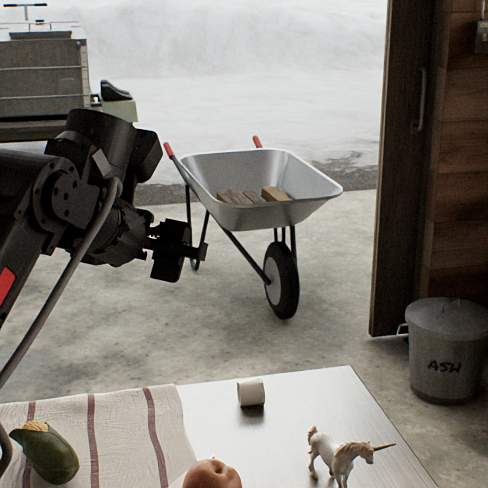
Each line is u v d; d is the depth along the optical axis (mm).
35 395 3089
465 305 3056
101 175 716
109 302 3851
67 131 718
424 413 2970
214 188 4158
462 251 3217
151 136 805
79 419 1365
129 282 4067
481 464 2689
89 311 3761
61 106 5367
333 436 1321
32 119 5425
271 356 3365
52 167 652
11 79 5241
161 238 822
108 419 1366
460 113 3018
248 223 3654
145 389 1445
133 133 742
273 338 3512
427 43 3078
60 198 653
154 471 1235
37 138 5283
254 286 4019
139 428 1341
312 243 4561
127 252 790
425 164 3181
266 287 3741
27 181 637
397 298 3425
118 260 796
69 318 3694
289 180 4110
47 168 646
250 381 1396
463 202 3147
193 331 3574
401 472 1234
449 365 2940
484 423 2910
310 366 3289
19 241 636
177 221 830
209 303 3839
